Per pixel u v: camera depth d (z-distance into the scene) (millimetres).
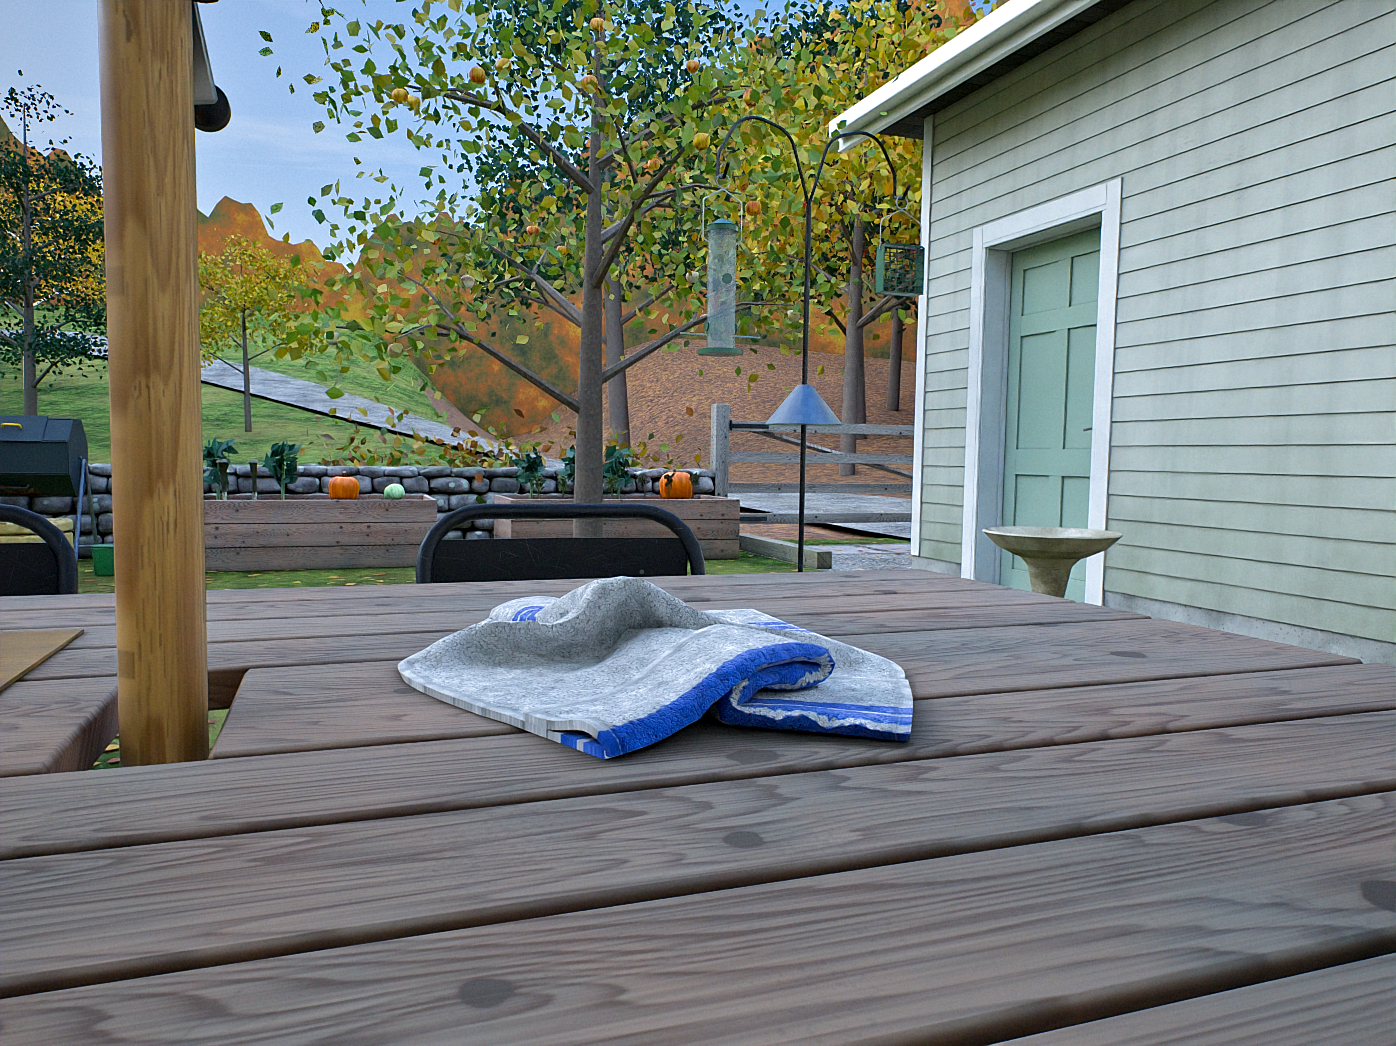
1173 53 4225
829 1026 214
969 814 342
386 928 257
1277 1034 214
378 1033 209
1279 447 3767
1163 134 4280
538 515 1359
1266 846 318
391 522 7177
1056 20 4307
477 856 301
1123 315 4501
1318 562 3617
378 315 4433
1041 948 249
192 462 453
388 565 7169
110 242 435
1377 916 270
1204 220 4076
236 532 6805
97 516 7543
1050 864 301
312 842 310
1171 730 460
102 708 472
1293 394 3708
